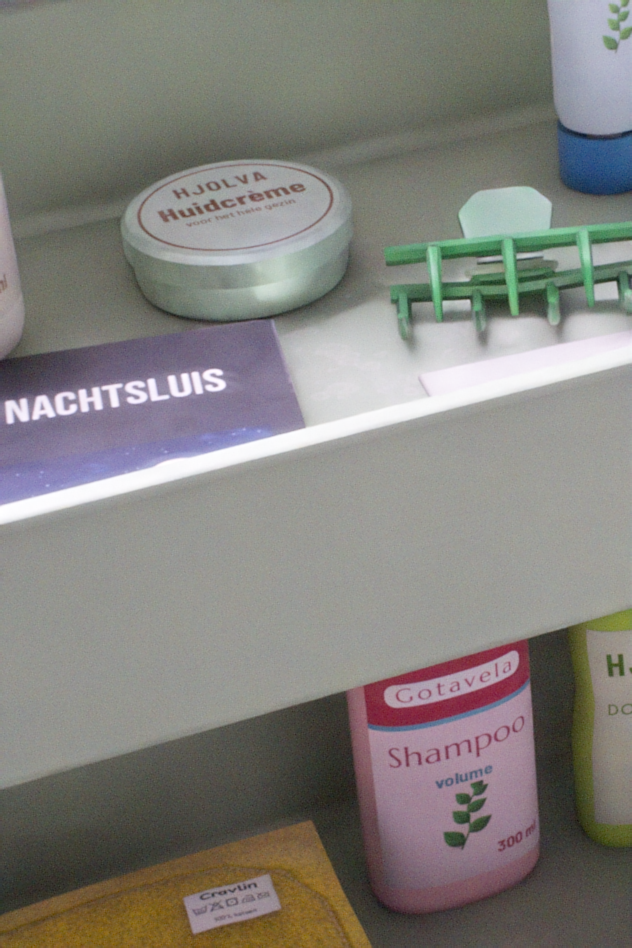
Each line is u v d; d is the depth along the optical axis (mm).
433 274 786
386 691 954
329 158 921
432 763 975
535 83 941
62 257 870
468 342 801
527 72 938
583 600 666
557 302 809
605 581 665
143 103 886
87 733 626
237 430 735
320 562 625
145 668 622
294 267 812
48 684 613
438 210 883
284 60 899
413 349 799
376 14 904
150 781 1036
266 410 744
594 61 856
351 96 915
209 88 893
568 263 843
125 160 893
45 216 890
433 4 911
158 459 724
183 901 932
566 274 811
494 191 821
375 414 609
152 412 747
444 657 659
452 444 621
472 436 622
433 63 922
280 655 636
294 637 635
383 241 865
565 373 621
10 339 803
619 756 1017
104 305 837
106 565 600
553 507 645
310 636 636
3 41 857
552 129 936
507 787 997
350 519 621
